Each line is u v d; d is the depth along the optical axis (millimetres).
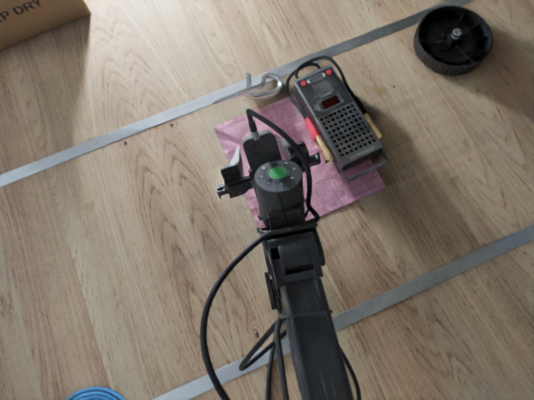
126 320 771
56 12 936
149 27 967
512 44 930
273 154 611
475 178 837
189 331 762
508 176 837
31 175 863
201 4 983
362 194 831
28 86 927
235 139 874
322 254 561
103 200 842
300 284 533
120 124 893
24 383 742
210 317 769
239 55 938
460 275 781
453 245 798
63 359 753
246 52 940
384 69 918
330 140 821
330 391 472
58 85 926
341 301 772
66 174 861
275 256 604
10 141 887
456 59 904
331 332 503
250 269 793
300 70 923
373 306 767
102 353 754
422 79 908
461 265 785
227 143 871
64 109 907
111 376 742
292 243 556
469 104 887
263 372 738
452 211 818
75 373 745
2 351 760
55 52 953
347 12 966
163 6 984
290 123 882
